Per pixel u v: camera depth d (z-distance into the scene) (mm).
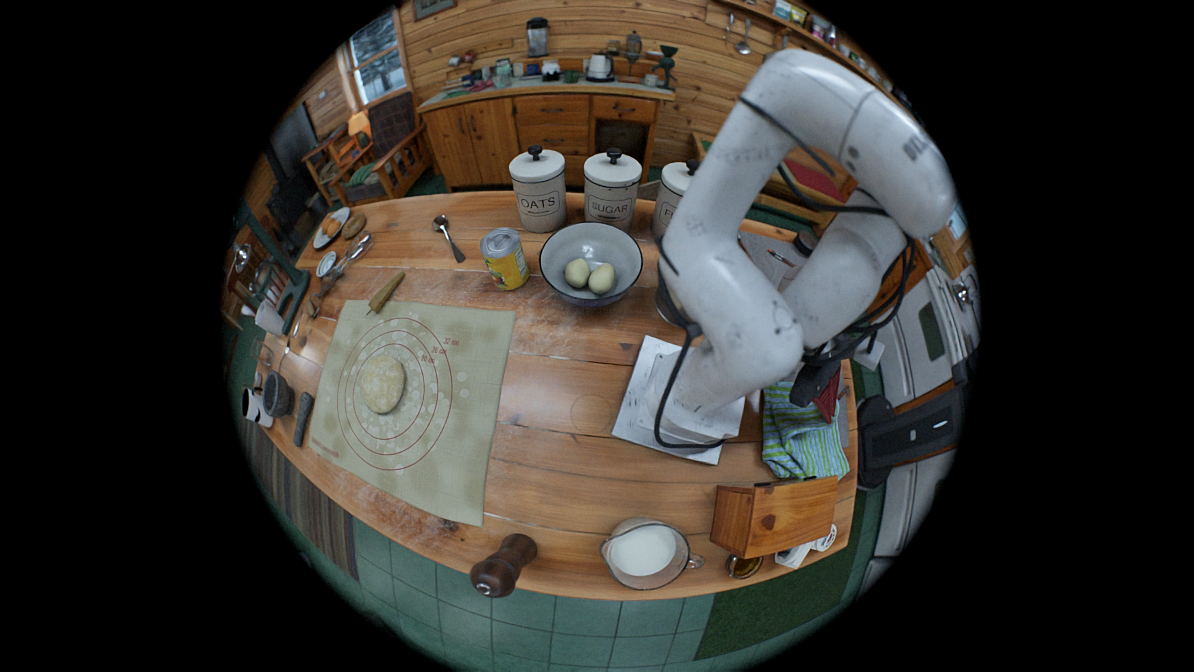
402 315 514
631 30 1154
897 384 1181
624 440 429
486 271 571
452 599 761
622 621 785
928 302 909
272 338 452
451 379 460
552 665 571
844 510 334
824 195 1640
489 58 1349
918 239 958
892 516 735
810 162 1791
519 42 1249
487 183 1933
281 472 809
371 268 574
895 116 52
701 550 337
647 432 419
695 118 1768
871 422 1000
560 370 480
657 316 535
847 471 359
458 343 492
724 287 213
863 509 938
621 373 481
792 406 427
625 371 483
